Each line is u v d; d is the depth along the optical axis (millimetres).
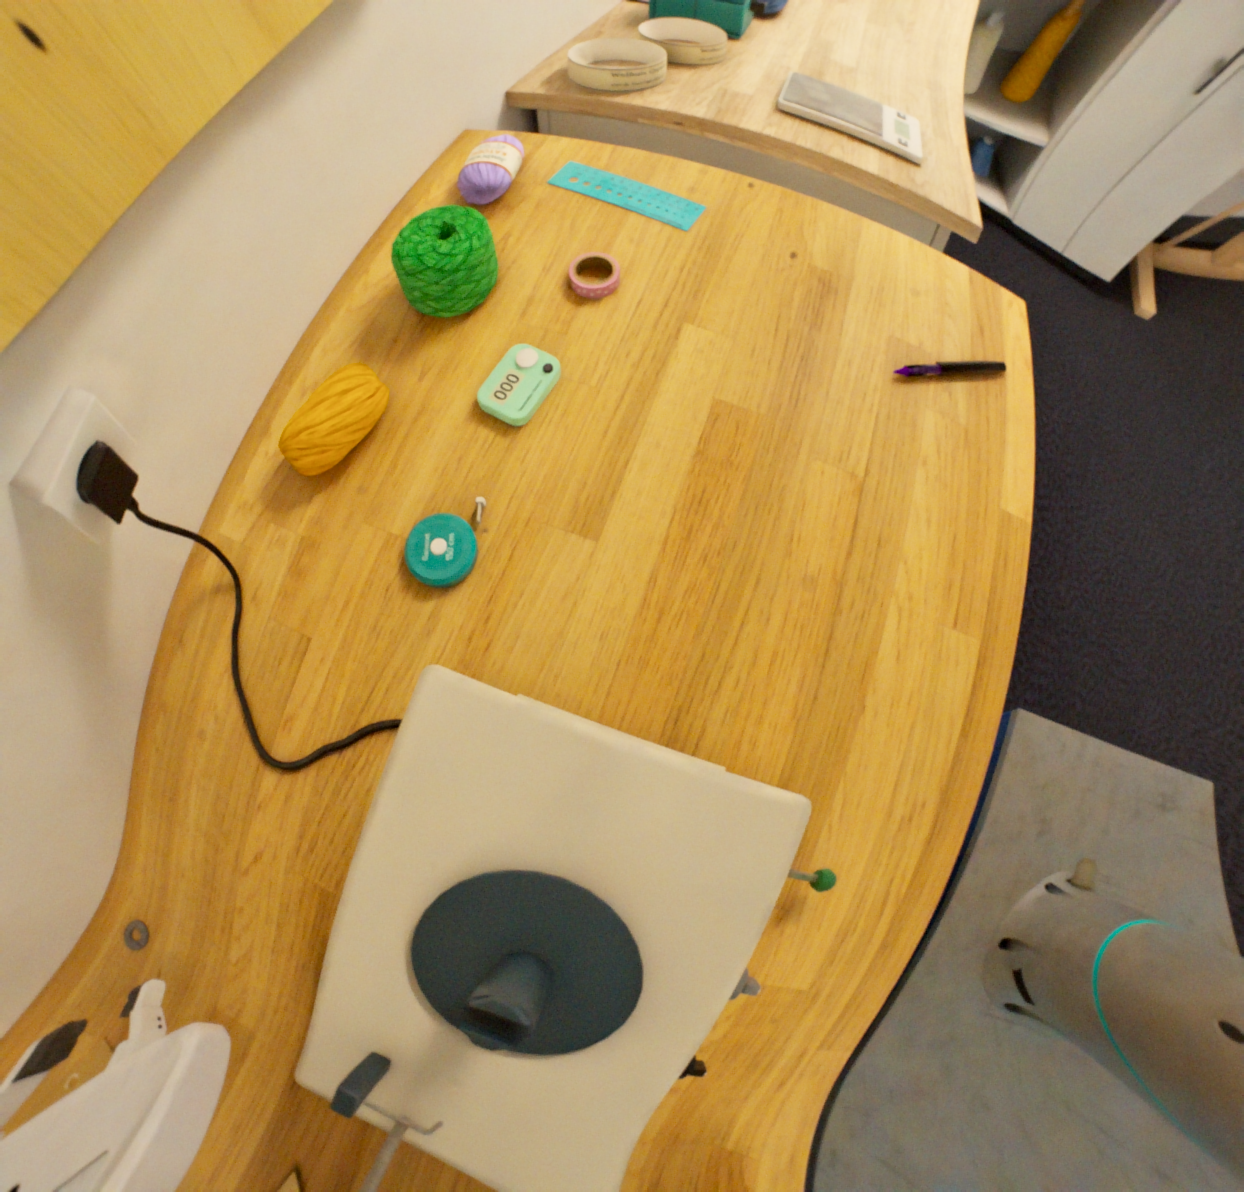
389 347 550
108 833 402
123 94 238
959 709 452
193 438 461
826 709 457
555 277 567
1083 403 1514
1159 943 330
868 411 524
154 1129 288
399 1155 344
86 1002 378
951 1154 400
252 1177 344
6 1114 336
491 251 517
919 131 640
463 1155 267
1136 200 1340
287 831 434
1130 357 1584
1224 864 1119
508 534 498
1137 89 1179
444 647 475
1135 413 1514
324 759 451
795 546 492
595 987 303
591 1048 297
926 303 560
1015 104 1376
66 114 225
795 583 484
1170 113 1200
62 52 222
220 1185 344
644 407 526
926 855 421
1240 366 1573
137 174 253
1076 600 1344
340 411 479
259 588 489
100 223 245
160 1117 290
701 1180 336
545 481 510
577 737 353
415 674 469
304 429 472
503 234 586
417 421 527
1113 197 1351
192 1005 376
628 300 558
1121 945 340
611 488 507
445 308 535
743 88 676
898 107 689
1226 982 303
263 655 474
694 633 475
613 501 504
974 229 615
